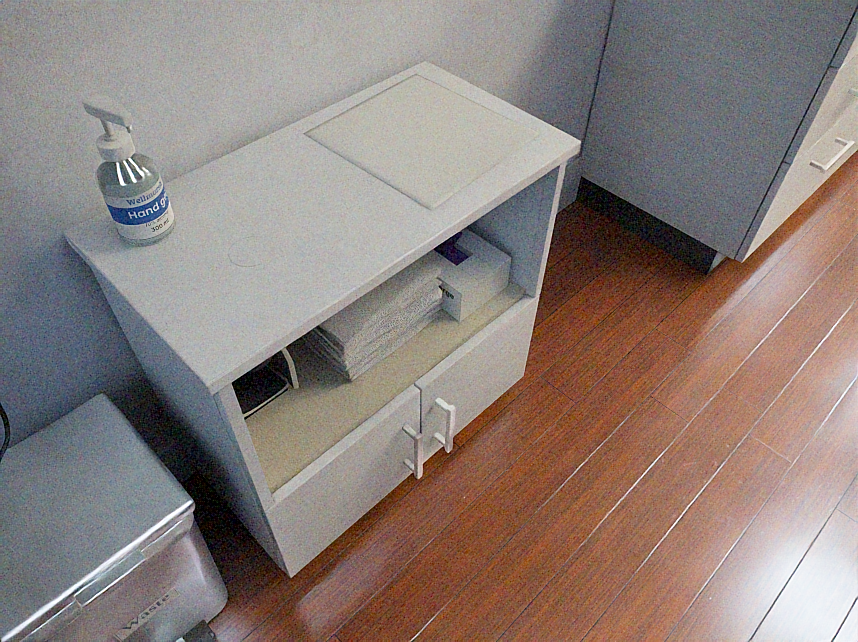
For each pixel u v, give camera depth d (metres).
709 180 1.467
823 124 1.326
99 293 0.893
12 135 0.706
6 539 0.789
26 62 0.678
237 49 0.840
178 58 0.791
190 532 0.872
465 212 0.821
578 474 1.253
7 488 0.831
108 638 0.871
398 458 1.109
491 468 1.259
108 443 0.876
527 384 1.388
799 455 1.288
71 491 0.830
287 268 0.751
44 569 0.766
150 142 0.825
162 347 0.768
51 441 0.876
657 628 1.074
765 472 1.263
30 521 0.804
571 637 1.063
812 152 1.402
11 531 0.795
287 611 1.082
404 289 0.993
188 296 0.721
